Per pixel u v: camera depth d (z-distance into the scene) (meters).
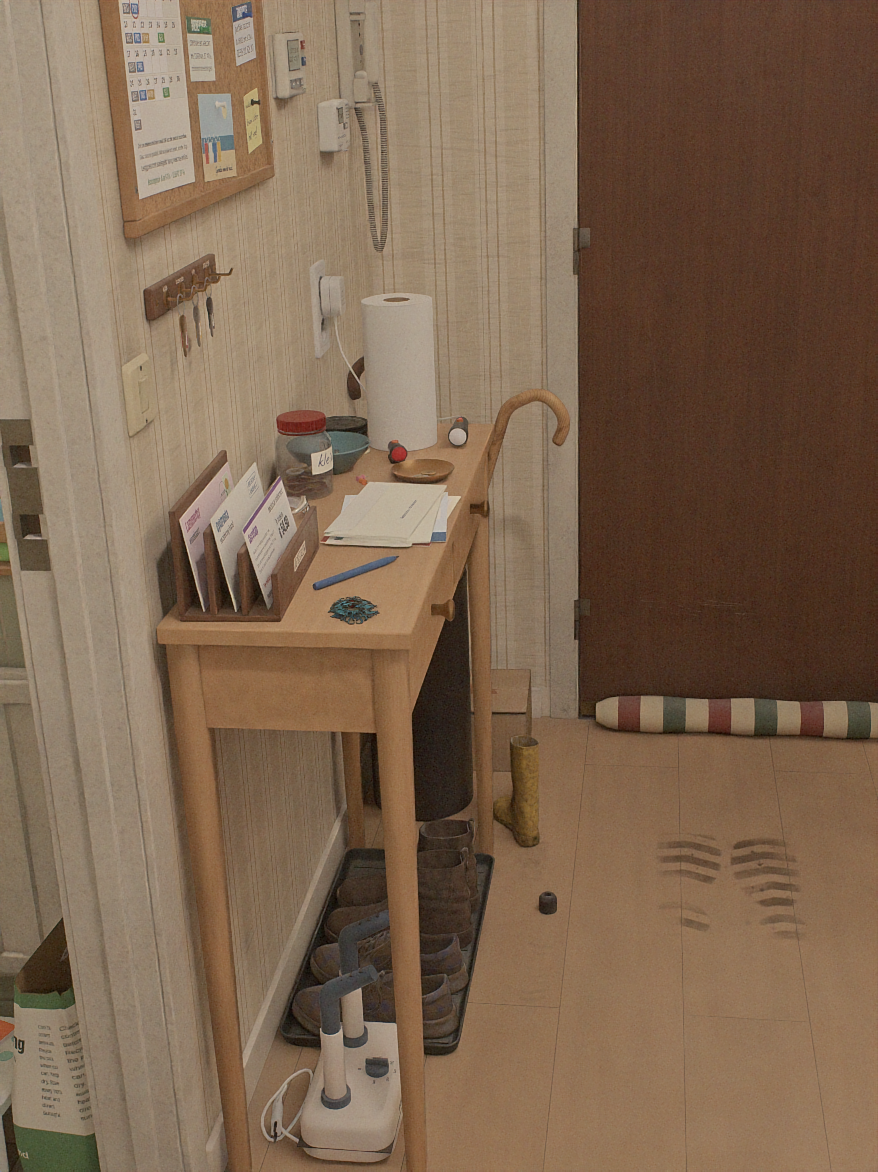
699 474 3.060
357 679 1.724
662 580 3.154
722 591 3.145
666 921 2.554
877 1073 2.176
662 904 2.602
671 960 2.449
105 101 1.564
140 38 1.632
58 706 1.666
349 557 1.910
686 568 3.137
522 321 2.996
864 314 2.898
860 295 2.886
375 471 2.263
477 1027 2.306
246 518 1.827
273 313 2.263
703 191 2.857
